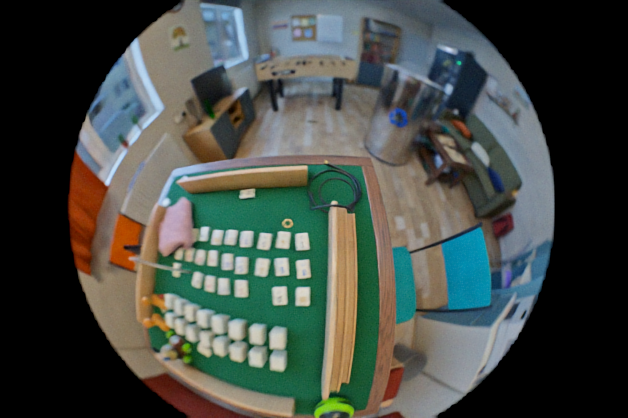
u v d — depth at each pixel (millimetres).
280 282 284
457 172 1442
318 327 238
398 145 1178
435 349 393
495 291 312
